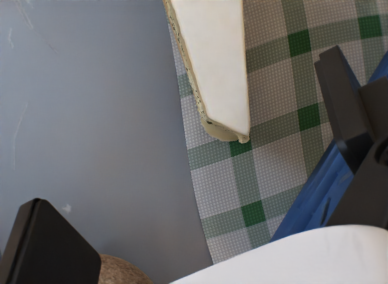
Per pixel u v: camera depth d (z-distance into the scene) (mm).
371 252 103
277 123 313
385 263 101
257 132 312
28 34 302
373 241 106
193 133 310
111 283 260
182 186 313
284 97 312
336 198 275
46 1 301
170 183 313
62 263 187
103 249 313
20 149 306
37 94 305
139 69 307
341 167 294
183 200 314
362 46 312
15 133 306
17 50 302
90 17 303
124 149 310
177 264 316
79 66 305
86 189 310
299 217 295
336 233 110
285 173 315
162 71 308
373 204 120
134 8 304
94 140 308
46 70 304
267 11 308
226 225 315
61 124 307
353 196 124
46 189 309
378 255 103
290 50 310
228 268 118
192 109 309
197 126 310
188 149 310
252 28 308
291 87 312
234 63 262
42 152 307
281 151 314
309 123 314
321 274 104
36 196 309
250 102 311
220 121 264
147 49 306
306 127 314
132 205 312
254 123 312
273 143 313
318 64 163
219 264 120
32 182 308
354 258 104
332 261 105
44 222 188
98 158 309
